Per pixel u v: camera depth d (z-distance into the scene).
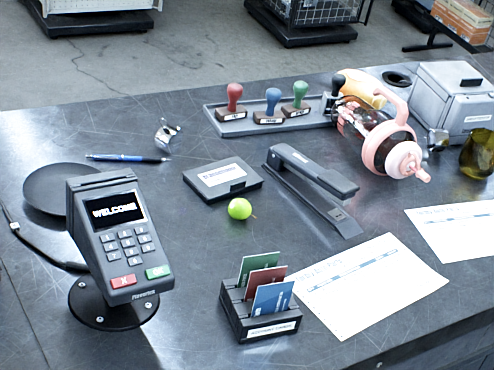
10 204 1.076
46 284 0.975
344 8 4.077
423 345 1.084
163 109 1.362
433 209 1.309
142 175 1.198
